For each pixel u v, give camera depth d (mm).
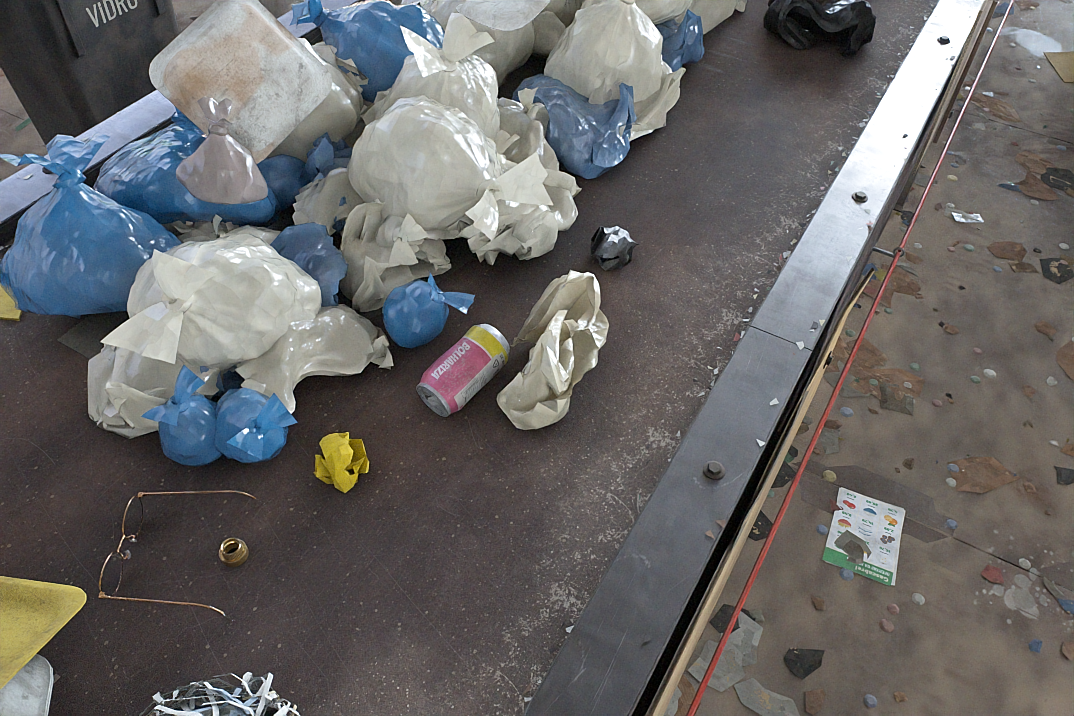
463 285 1257
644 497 1017
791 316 1178
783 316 1178
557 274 1277
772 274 1287
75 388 1111
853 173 1405
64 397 1101
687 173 1454
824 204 1348
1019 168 2916
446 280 1263
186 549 958
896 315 2423
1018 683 1721
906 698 1694
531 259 1298
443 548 966
